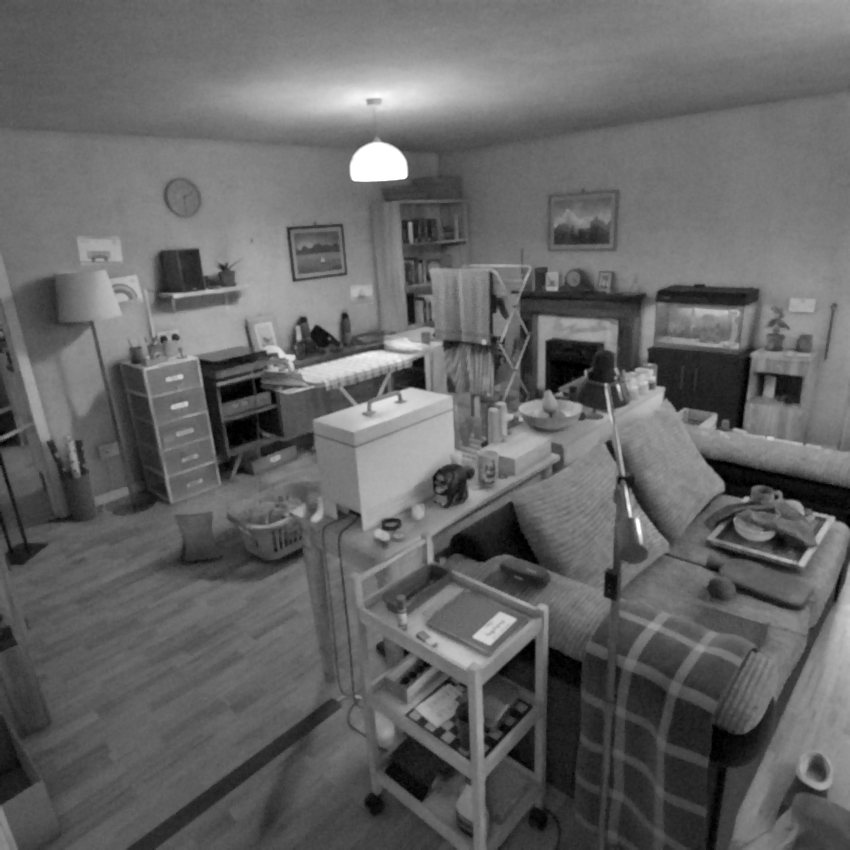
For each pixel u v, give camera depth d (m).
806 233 3.905
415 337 4.537
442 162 5.729
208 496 4.054
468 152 5.501
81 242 3.656
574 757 1.711
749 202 4.079
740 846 1.591
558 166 4.945
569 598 1.675
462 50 2.296
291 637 2.607
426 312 5.531
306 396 4.551
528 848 1.679
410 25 1.970
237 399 4.221
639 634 1.490
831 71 3.015
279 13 1.791
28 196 3.416
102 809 1.863
